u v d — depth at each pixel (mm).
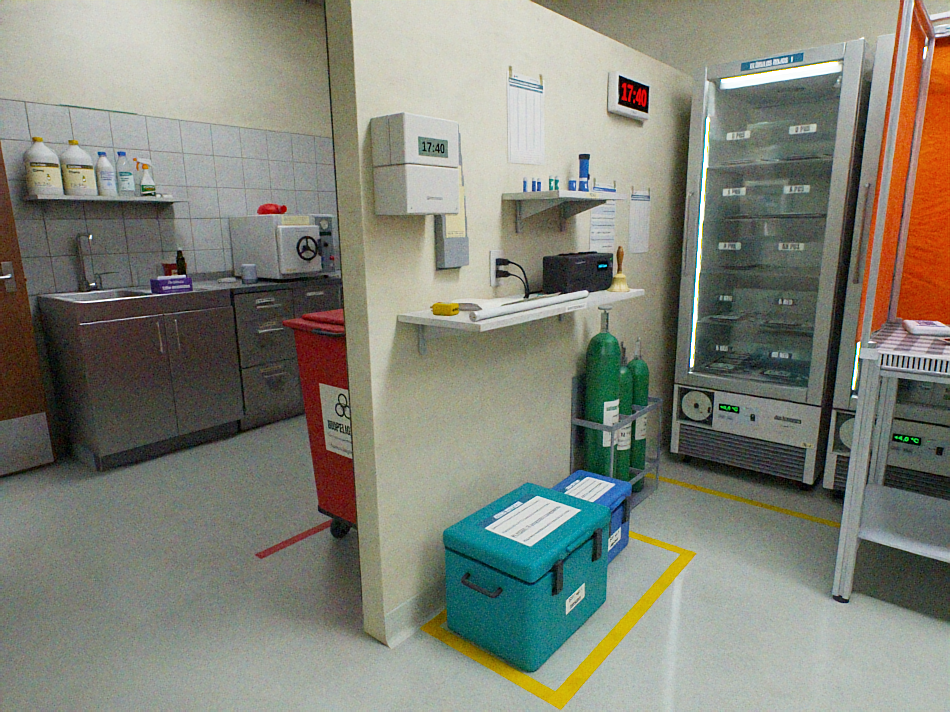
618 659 1751
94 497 2864
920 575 2138
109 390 3078
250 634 1883
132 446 3200
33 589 2137
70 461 3314
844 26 2962
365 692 1642
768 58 2526
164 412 3306
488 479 2124
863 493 1903
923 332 1976
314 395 2220
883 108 2310
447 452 1931
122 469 3193
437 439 1886
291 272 3775
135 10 3473
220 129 3933
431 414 1849
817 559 2249
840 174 2436
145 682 1690
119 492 2914
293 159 4368
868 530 1987
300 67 4322
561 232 2280
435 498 1915
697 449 3034
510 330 2109
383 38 1525
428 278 1762
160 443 3387
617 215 2605
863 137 2568
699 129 2753
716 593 2053
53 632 1906
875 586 2079
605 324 2421
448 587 1850
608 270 2188
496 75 1876
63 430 3424
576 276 2035
